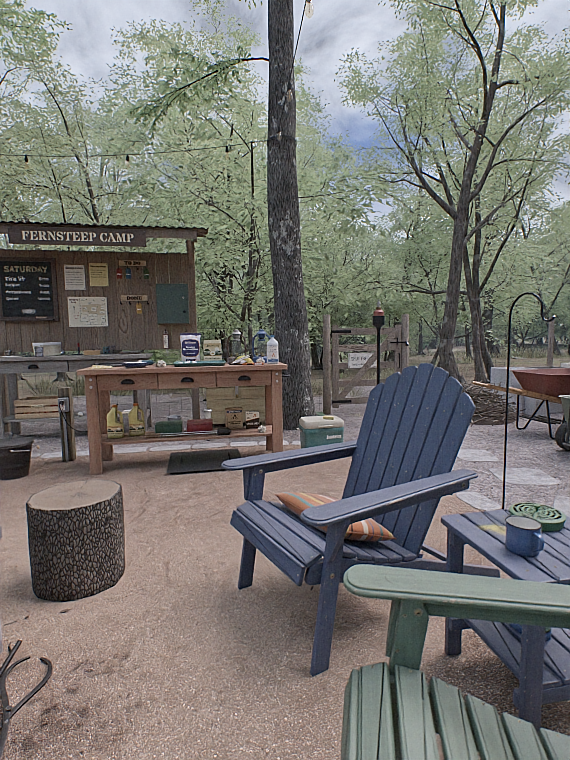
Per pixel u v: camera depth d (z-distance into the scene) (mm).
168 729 1154
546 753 827
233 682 1309
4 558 2074
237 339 3762
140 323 5090
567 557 1121
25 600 1738
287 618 1603
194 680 1318
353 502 1331
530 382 4413
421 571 937
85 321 4974
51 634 1535
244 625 1567
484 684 1287
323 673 1338
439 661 1380
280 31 4446
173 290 5000
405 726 744
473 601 840
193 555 2079
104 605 1698
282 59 4456
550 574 1045
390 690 871
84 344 4997
